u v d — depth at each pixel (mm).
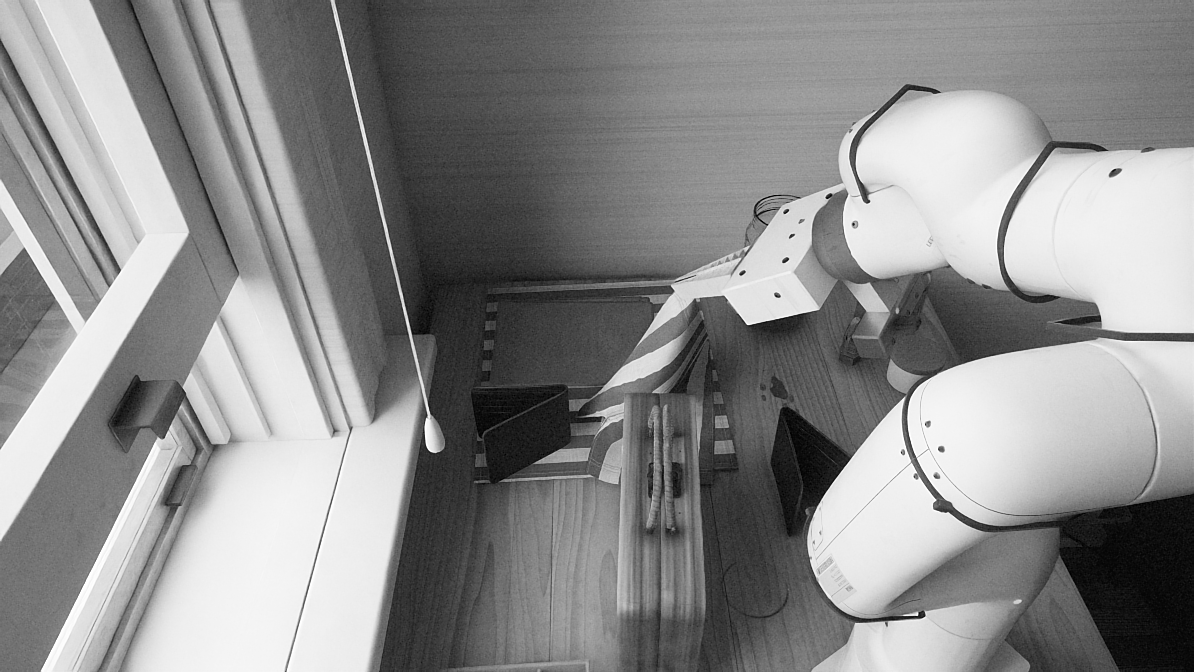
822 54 1002
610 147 1081
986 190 466
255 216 655
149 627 693
